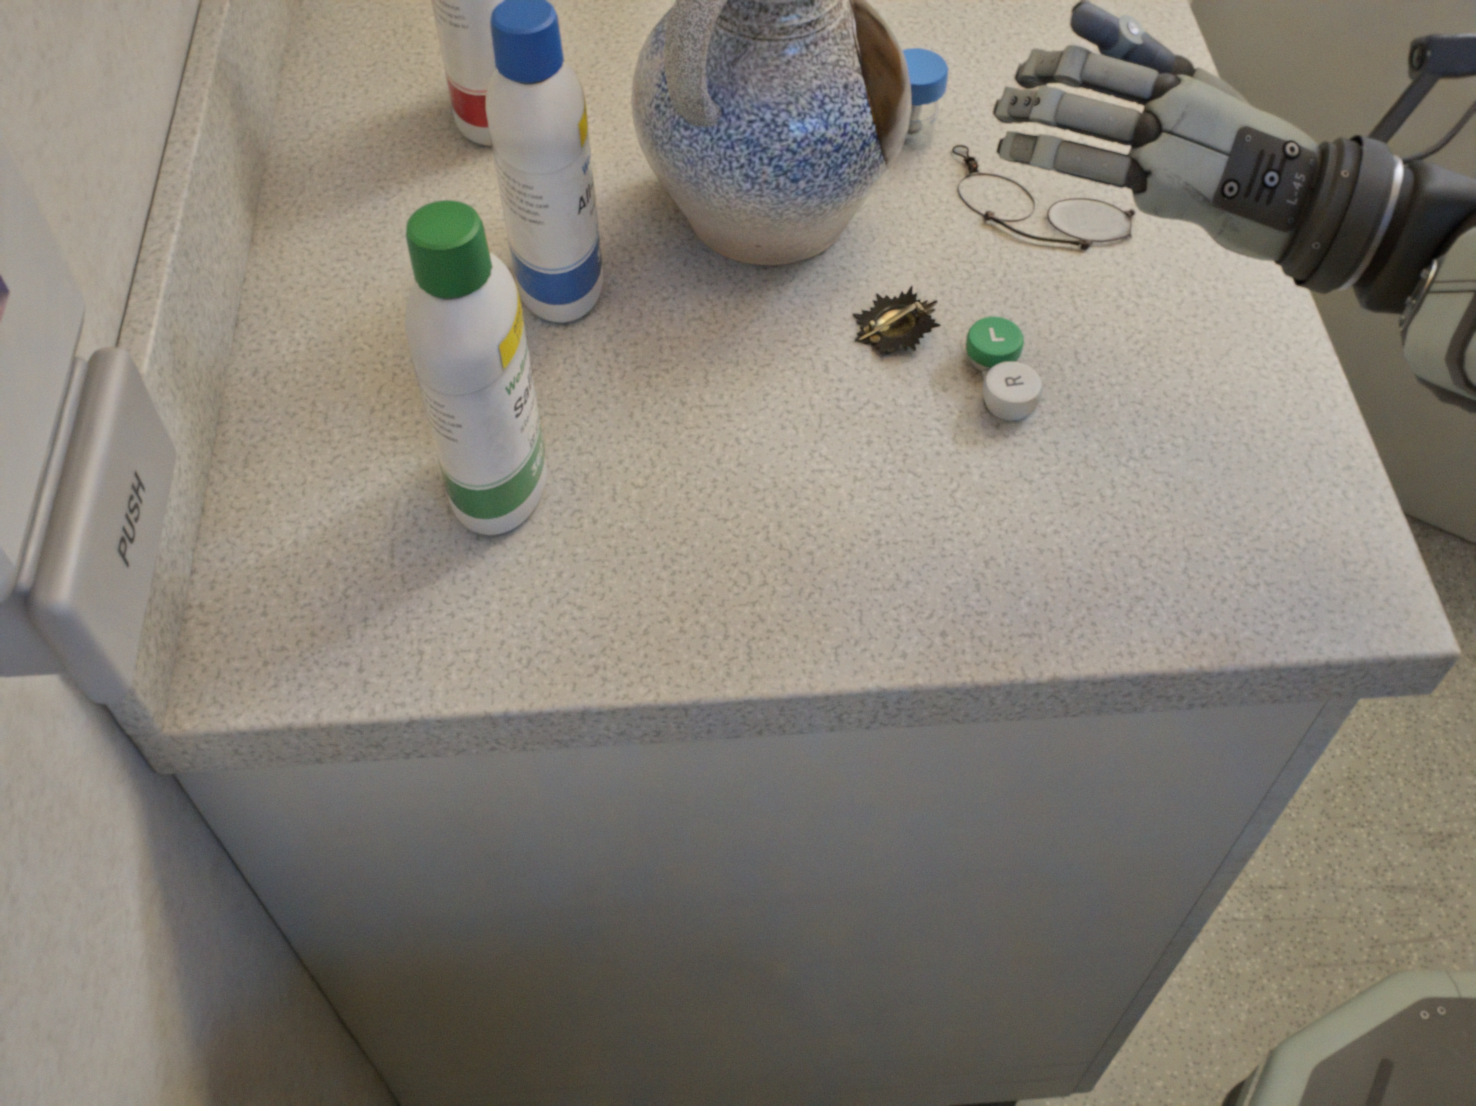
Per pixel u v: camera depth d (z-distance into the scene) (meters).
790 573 0.693
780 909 0.886
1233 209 0.605
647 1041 1.074
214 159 0.766
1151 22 0.946
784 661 0.665
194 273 0.723
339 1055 0.984
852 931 0.924
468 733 0.661
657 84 0.739
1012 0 0.960
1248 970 1.500
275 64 0.901
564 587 0.688
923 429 0.745
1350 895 1.547
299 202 0.846
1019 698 0.670
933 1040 1.121
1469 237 0.531
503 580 0.691
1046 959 0.991
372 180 0.857
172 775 0.700
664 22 0.754
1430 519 1.823
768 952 0.944
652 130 0.747
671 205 0.844
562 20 0.948
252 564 0.696
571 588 0.688
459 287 0.597
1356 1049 1.210
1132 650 0.668
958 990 1.030
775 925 0.907
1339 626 0.675
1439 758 1.642
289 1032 0.870
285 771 0.702
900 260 0.817
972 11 0.953
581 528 0.709
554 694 0.655
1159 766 0.764
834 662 0.664
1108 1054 1.190
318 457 0.735
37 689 0.560
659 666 0.663
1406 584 0.689
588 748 0.705
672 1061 1.118
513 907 0.855
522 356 0.643
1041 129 0.883
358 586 0.689
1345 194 0.596
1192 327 0.787
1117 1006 1.085
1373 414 1.757
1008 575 0.692
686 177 0.747
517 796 0.741
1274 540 0.704
